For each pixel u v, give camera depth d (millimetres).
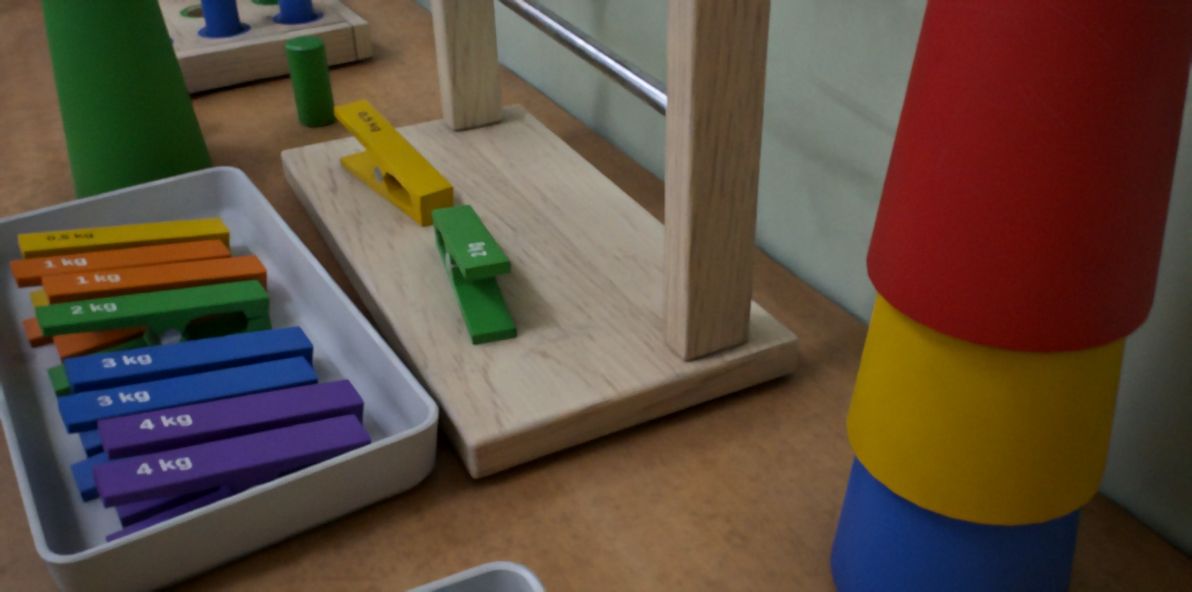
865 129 455
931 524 309
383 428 420
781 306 495
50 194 605
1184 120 328
